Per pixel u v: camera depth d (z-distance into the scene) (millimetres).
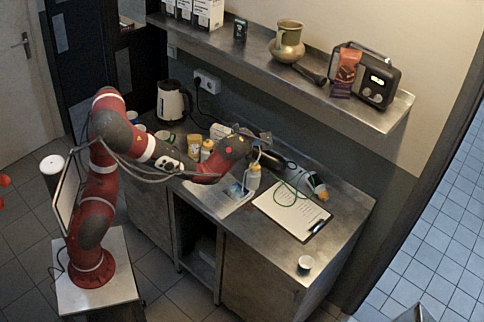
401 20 1226
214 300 2251
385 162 1582
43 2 2544
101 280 1484
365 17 1318
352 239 1733
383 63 1252
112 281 1504
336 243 1610
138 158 1145
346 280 2151
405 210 1602
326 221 1690
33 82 2847
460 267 2559
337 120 1656
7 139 2903
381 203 1704
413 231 2805
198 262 2302
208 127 2121
